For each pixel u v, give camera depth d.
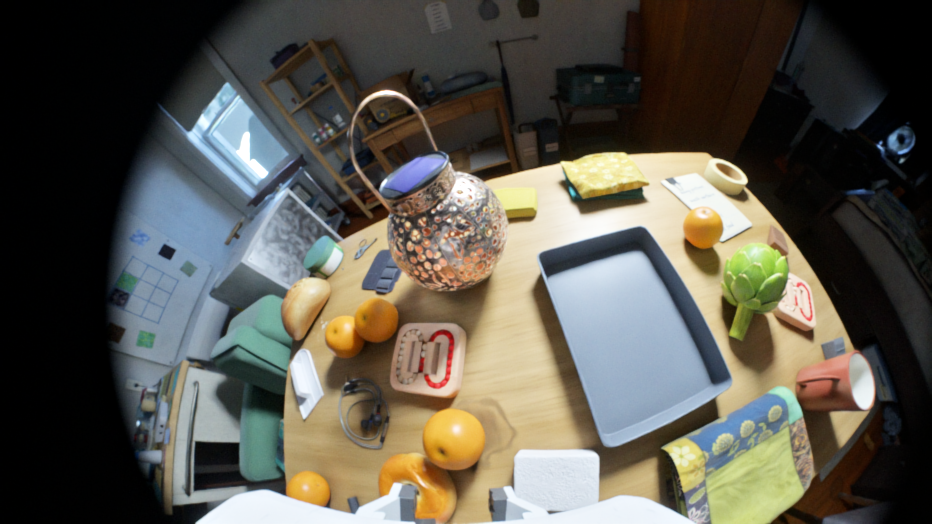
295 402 0.279
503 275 0.329
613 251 0.317
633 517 0.069
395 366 0.270
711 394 0.192
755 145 1.447
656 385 0.230
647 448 0.203
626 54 0.993
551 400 0.246
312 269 0.361
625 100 1.105
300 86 0.701
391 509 0.073
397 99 0.974
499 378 0.265
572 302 0.291
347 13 0.456
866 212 0.405
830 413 0.143
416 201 0.177
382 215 1.719
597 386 0.241
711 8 0.403
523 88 1.321
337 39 0.570
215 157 0.655
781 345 0.213
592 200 0.377
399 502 0.079
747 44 0.524
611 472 0.198
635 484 0.187
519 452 0.212
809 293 0.215
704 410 0.207
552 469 0.188
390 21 0.617
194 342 0.615
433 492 0.180
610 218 0.352
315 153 1.013
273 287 0.565
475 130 1.588
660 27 0.693
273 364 0.418
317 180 1.421
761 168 1.459
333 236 0.931
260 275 0.490
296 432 0.252
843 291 0.654
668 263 0.267
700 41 0.612
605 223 0.349
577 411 0.236
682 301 0.257
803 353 0.197
